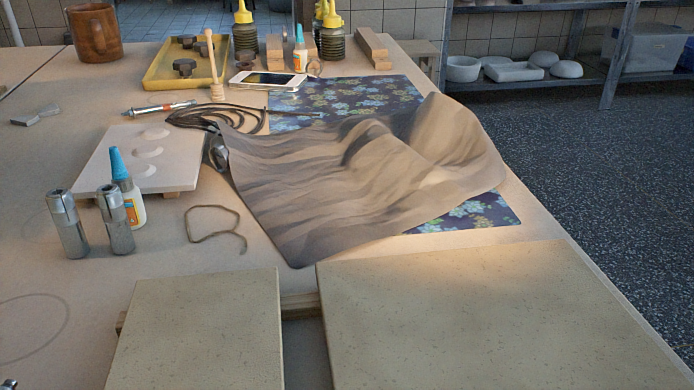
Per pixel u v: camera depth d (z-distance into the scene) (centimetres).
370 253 45.9
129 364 32.2
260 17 496.0
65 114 74.0
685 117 279.4
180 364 32.2
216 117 73.1
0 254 45.7
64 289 41.7
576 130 264.2
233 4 551.6
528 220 50.5
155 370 31.8
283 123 71.1
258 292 37.9
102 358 35.6
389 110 75.3
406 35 237.5
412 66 94.2
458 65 284.1
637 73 285.8
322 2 98.9
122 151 59.2
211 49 74.8
